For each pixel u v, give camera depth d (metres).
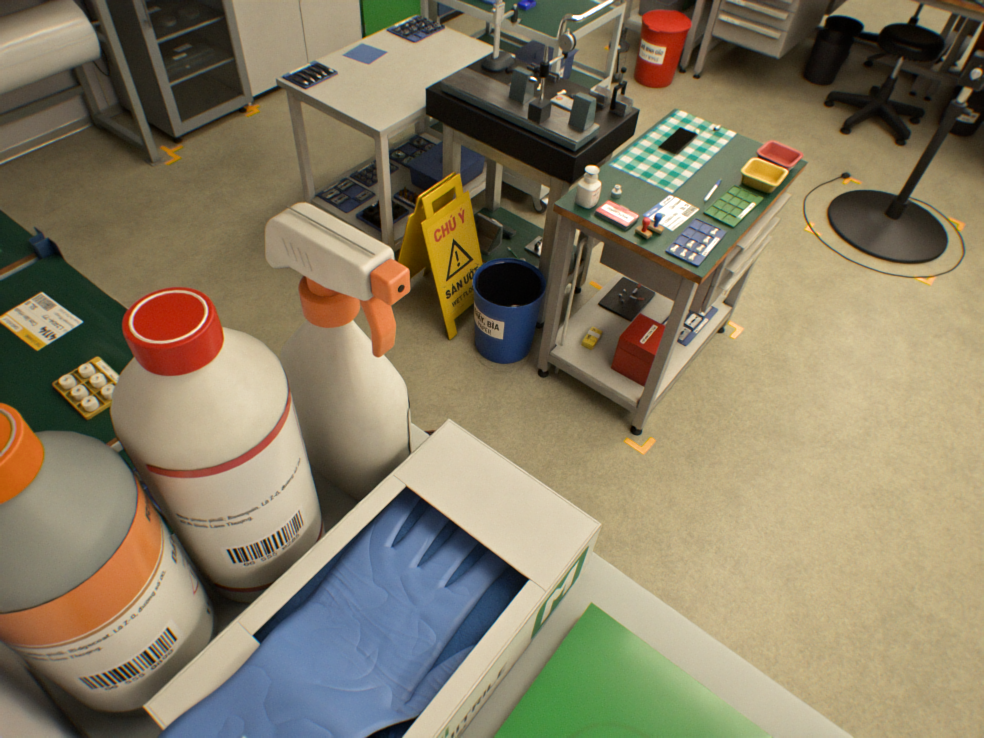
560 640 0.455
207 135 3.709
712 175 2.263
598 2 3.055
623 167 2.268
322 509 0.508
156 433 0.328
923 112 4.068
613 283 2.858
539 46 3.186
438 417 2.577
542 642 0.453
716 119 4.055
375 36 2.902
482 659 0.381
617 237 2.047
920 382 2.797
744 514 2.370
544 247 2.579
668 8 4.325
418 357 2.763
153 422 0.328
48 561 0.287
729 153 2.352
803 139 3.955
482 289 2.696
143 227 3.199
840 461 2.530
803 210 3.510
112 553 0.306
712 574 2.224
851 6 5.208
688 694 0.420
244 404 0.339
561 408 2.630
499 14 2.420
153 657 0.370
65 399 1.373
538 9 2.979
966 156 3.917
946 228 3.472
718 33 4.121
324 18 4.000
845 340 2.931
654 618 0.467
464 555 0.436
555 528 0.435
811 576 2.235
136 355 0.318
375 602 0.414
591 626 0.444
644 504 2.378
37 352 1.447
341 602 0.413
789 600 2.180
